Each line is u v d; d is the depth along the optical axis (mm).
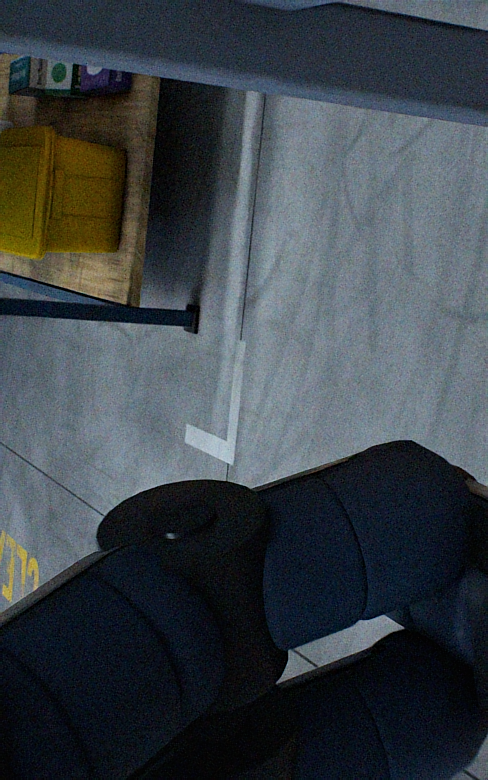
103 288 3547
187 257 3512
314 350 2881
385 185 2642
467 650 136
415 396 2524
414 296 2537
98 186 3389
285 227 3019
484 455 2325
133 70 431
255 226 3156
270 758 126
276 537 121
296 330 2958
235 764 126
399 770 133
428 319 2492
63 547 4350
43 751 102
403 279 2573
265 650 122
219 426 3303
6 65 4456
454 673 137
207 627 115
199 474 3403
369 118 2704
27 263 4174
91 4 401
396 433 2580
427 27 452
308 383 2901
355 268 2737
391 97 451
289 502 124
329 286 2831
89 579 114
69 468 4320
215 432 3323
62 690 105
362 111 2730
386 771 133
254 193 3166
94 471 4106
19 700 103
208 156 3410
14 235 3508
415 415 2522
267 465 3064
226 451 3262
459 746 136
